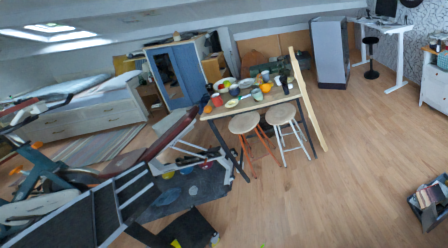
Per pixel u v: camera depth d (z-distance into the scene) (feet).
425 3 8.017
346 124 6.275
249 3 7.355
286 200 2.907
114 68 3.806
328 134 5.663
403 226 2.435
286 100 3.621
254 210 2.432
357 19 10.768
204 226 1.607
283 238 2.000
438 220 2.007
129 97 3.409
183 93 5.132
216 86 3.418
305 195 3.155
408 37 9.442
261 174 3.502
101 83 3.159
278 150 4.570
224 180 2.835
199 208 2.008
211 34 6.320
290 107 4.404
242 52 9.961
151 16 4.200
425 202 2.702
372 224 2.524
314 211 2.752
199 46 5.821
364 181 3.756
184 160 2.523
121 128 2.990
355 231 2.356
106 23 2.939
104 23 2.878
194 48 5.488
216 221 1.902
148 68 4.359
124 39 3.784
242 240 1.739
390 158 4.578
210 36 6.153
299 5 9.824
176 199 1.945
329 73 8.668
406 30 8.492
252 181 3.195
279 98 3.560
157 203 1.631
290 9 9.673
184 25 5.859
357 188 3.523
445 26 7.175
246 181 3.067
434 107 6.455
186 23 5.951
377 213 2.798
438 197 2.742
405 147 4.996
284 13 9.380
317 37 8.229
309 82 9.612
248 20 8.057
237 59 9.427
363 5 12.689
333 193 3.324
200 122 4.829
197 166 3.001
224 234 1.725
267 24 10.477
